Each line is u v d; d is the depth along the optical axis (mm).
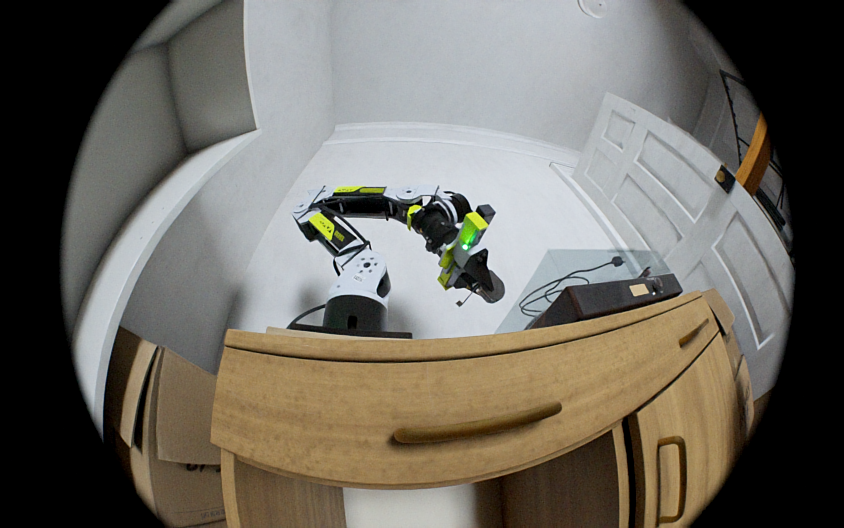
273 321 625
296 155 1122
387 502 318
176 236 356
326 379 150
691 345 170
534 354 176
